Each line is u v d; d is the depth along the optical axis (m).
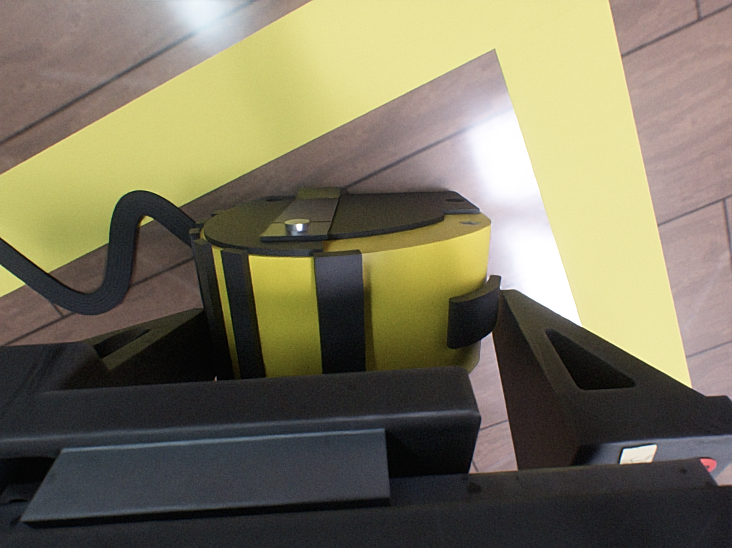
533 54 0.127
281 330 0.083
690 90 0.131
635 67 0.128
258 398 0.050
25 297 0.155
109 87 0.129
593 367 0.087
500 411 0.176
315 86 0.129
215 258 0.086
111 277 0.150
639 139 0.136
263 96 0.130
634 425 0.072
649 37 0.125
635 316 0.160
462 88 0.130
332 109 0.132
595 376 0.088
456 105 0.132
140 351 0.073
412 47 0.126
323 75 0.128
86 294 0.154
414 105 0.132
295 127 0.134
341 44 0.125
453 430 0.050
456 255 0.089
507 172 0.140
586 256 0.151
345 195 0.137
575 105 0.132
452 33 0.124
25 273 0.149
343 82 0.129
